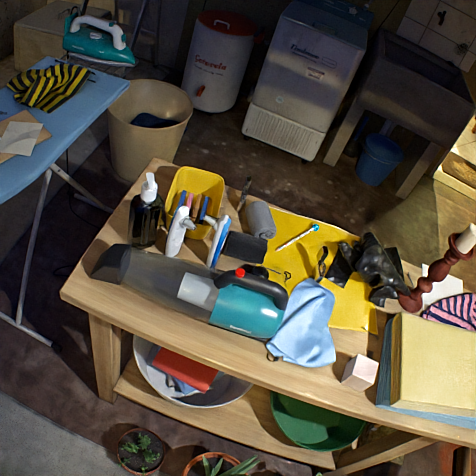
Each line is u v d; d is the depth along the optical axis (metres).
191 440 1.413
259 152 2.530
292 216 1.070
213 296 0.779
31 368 1.416
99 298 0.801
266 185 2.360
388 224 2.420
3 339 1.449
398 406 0.743
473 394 0.748
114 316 0.786
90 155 2.181
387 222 2.429
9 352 1.425
